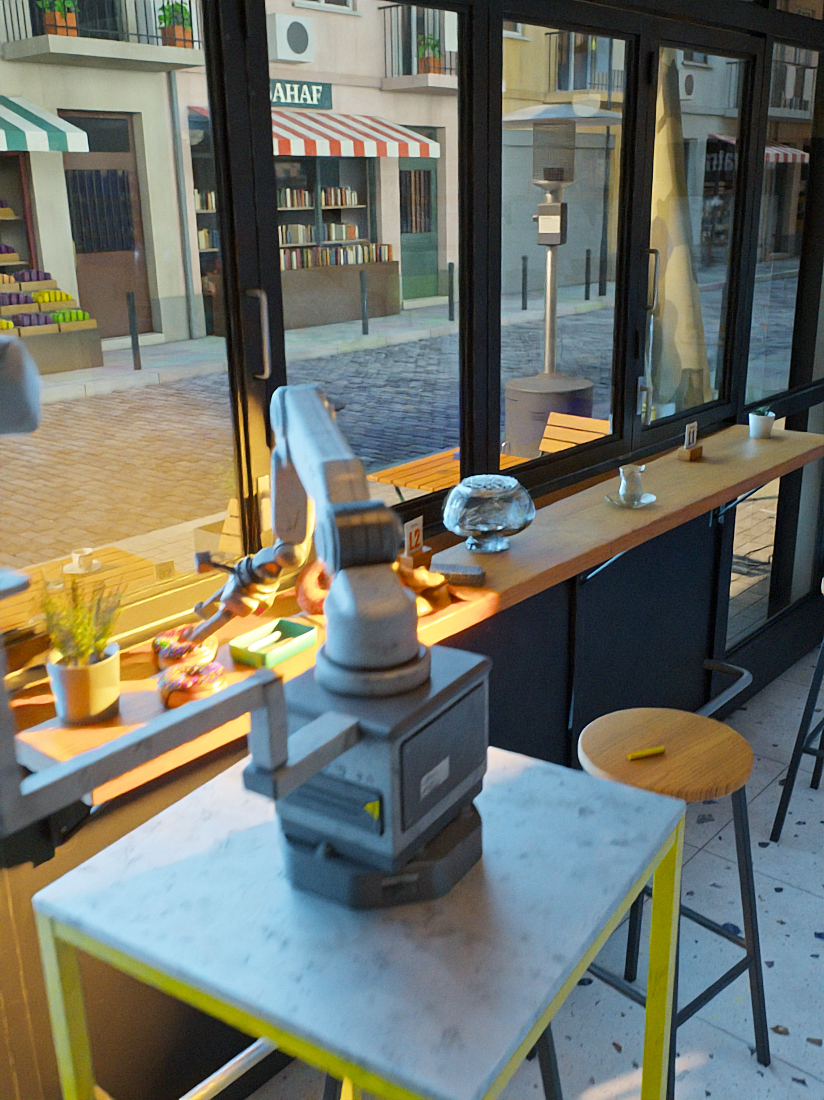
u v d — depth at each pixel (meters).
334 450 1.226
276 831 1.256
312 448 1.233
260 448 1.902
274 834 1.250
